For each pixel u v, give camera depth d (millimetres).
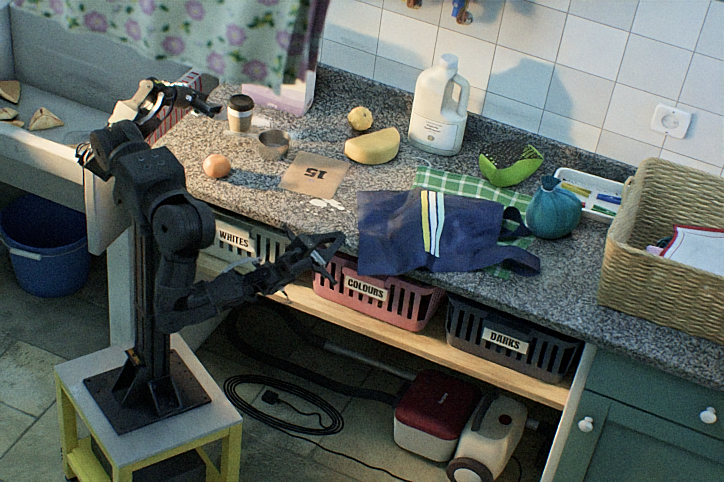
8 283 4202
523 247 3190
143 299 3040
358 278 3277
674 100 3193
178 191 2757
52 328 4072
